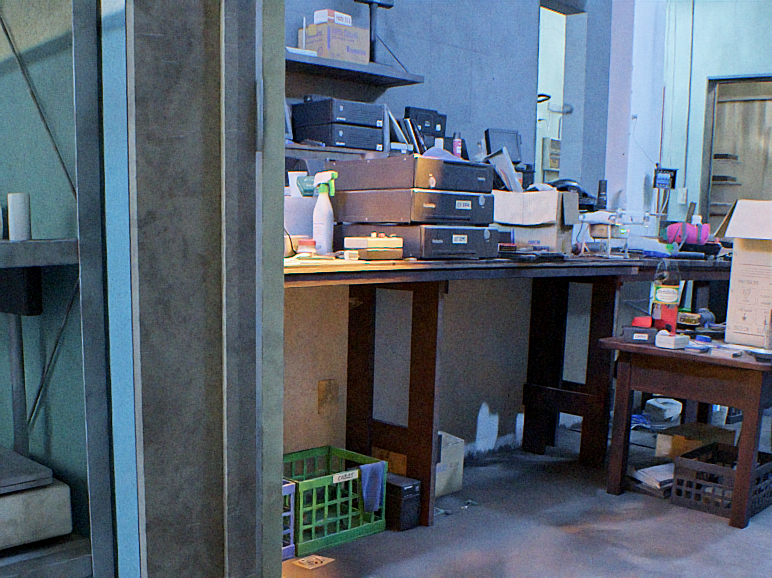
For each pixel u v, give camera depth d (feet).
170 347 3.856
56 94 4.009
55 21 3.918
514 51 14.740
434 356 9.453
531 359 12.890
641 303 15.540
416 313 9.556
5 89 4.450
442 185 8.979
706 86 21.472
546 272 10.211
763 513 10.331
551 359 12.692
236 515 4.243
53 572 4.010
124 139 3.593
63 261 3.735
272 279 4.119
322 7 11.921
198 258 3.855
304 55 11.018
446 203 8.991
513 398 13.124
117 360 3.919
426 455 9.775
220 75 3.724
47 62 4.036
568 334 14.133
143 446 3.870
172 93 3.602
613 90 14.354
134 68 3.468
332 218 9.433
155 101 3.560
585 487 11.410
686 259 13.289
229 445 4.130
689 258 13.245
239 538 4.285
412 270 8.716
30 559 4.056
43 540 4.238
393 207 8.938
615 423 10.910
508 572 8.606
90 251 3.793
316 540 9.152
